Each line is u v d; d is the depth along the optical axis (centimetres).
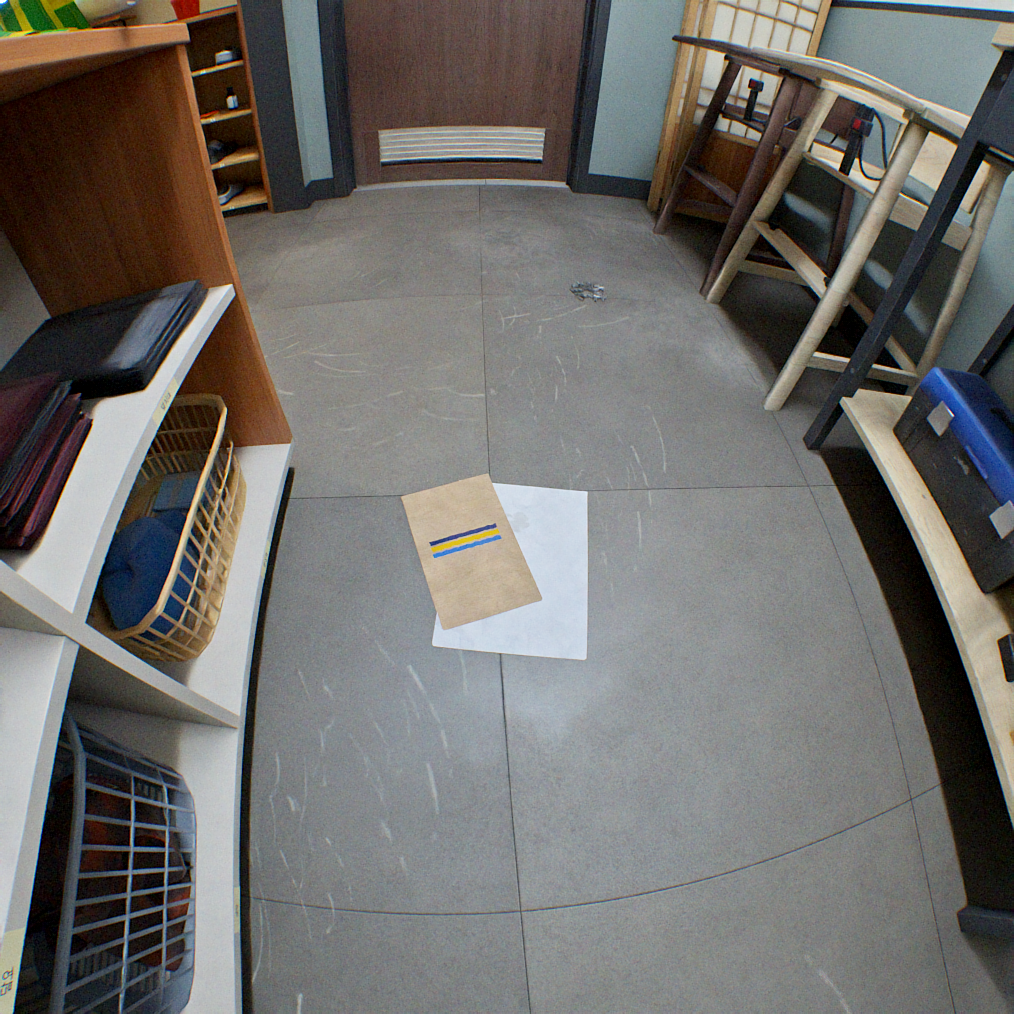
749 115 102.6
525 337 112.3
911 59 71.2
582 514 83.1
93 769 42.3
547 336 113.1
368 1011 36.1
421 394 98.6
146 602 51.8
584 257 141.4
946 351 90.5
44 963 25.8
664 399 102.7
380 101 148.4
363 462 87.2
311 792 53.7
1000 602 57.1
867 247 71.6
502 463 89.0
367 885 47.0
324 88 131.5
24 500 26.6
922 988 34.3
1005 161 36.2
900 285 62.7
